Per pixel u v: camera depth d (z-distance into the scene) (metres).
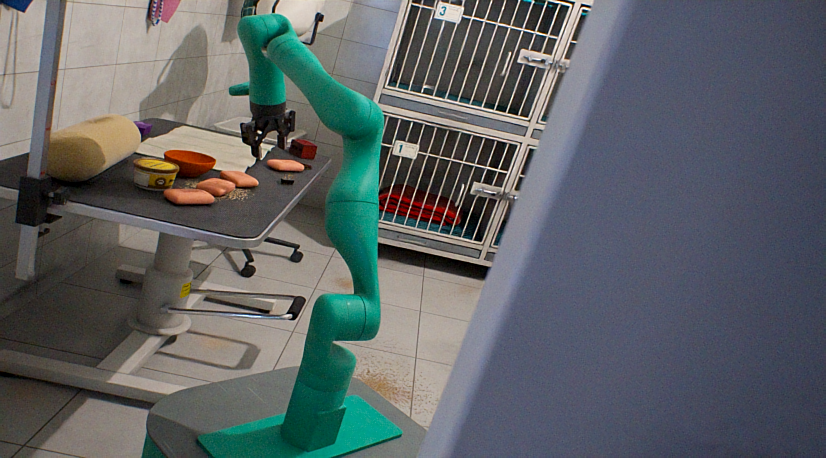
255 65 1.404
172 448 1.157
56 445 1.490
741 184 0.152
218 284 2.466
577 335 0.167
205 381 1.855
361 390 1.471
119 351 1.805
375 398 1.452
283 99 1.474
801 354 0.167
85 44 1.902
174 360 1.920
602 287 0.162
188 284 1.943
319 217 3.516
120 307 2.142
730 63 0.144
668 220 0.156
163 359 1.912
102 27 1.966
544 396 0.173
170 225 1.363
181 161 1.646
